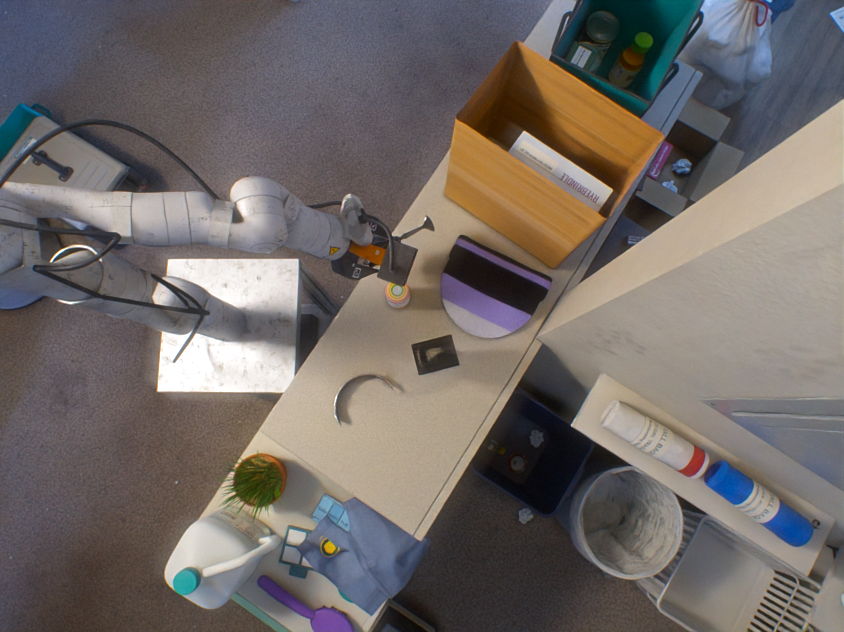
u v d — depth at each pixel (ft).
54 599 6.137
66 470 6.395
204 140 7.147
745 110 7.277
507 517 6.338
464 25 7.471
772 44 7.464
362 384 3.610
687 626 5.321
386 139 7.162
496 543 6.286
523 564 6.247
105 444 6.453
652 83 3.246
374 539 3.654
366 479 3.503
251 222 2.187
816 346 1.604
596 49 3.664
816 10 7.573
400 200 7.014
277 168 7.082
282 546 3.736
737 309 1.696
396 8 7.513
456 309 3.610
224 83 7.295
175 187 7.029
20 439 6.454
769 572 6.129
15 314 6.723
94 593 6.154
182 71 7.325
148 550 6.245
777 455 2.813
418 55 7.384
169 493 6.360
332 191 7.030
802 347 1.660
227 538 3.208
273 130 7.176
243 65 7.344
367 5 7.519
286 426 3.559
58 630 6.078
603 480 6.350
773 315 1.597
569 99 3.006
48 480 6.373
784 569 5.700
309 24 7.461
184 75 7.315
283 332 4.156
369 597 3.648
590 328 2.779
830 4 7.594
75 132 6.626
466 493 6.383
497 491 6.389
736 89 6.555
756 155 7.162
